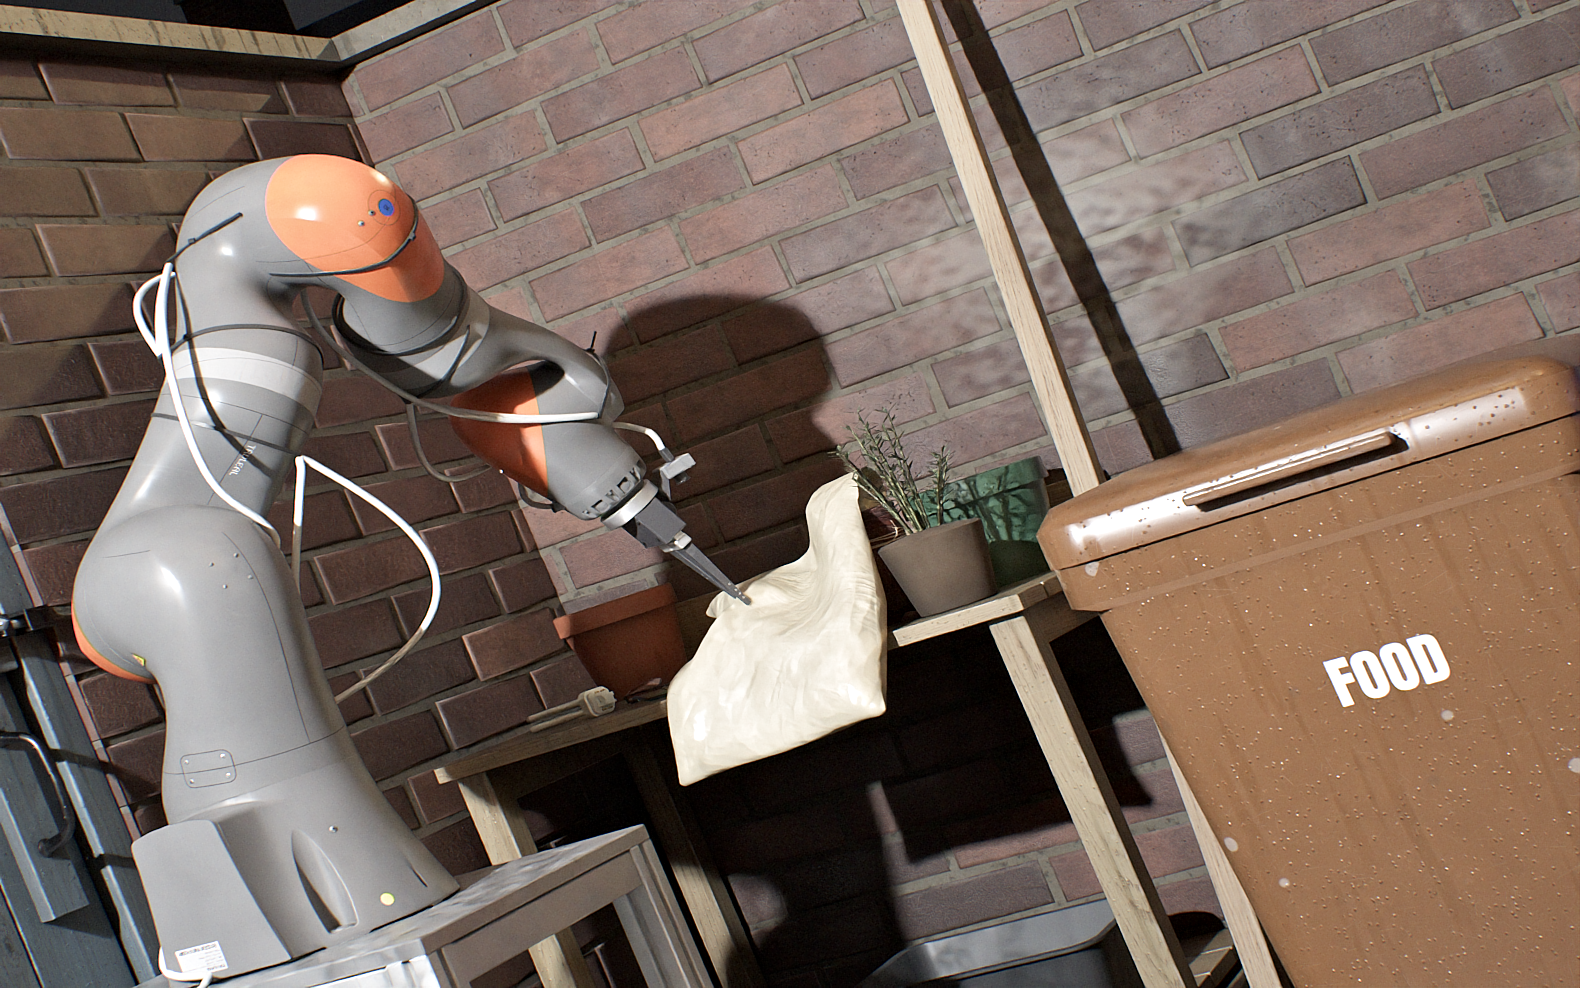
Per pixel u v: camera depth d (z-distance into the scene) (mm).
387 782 2747
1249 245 2827
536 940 2050
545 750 2740
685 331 3106
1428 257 2753
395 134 3222
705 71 3048
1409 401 2062
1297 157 2793
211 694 2091
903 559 2600
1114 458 2916
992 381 2961
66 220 2645
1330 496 2085
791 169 3023
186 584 2086
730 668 2615
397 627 2880
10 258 2540
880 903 3103
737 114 3041
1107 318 2901
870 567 2610
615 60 3093
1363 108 2760
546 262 3163
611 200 3119
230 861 2041
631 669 2985
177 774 2117
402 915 2095
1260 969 2543
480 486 3154
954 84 2775
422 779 2804
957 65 2929
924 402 2997
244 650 2095
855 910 3115
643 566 3165
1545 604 2059
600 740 3054
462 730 2907
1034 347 2705
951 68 2787
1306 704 2143
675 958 2221
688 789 3182
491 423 2559
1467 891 2128
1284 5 2778
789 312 3047
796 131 3013
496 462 2583
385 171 3238
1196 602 2158
